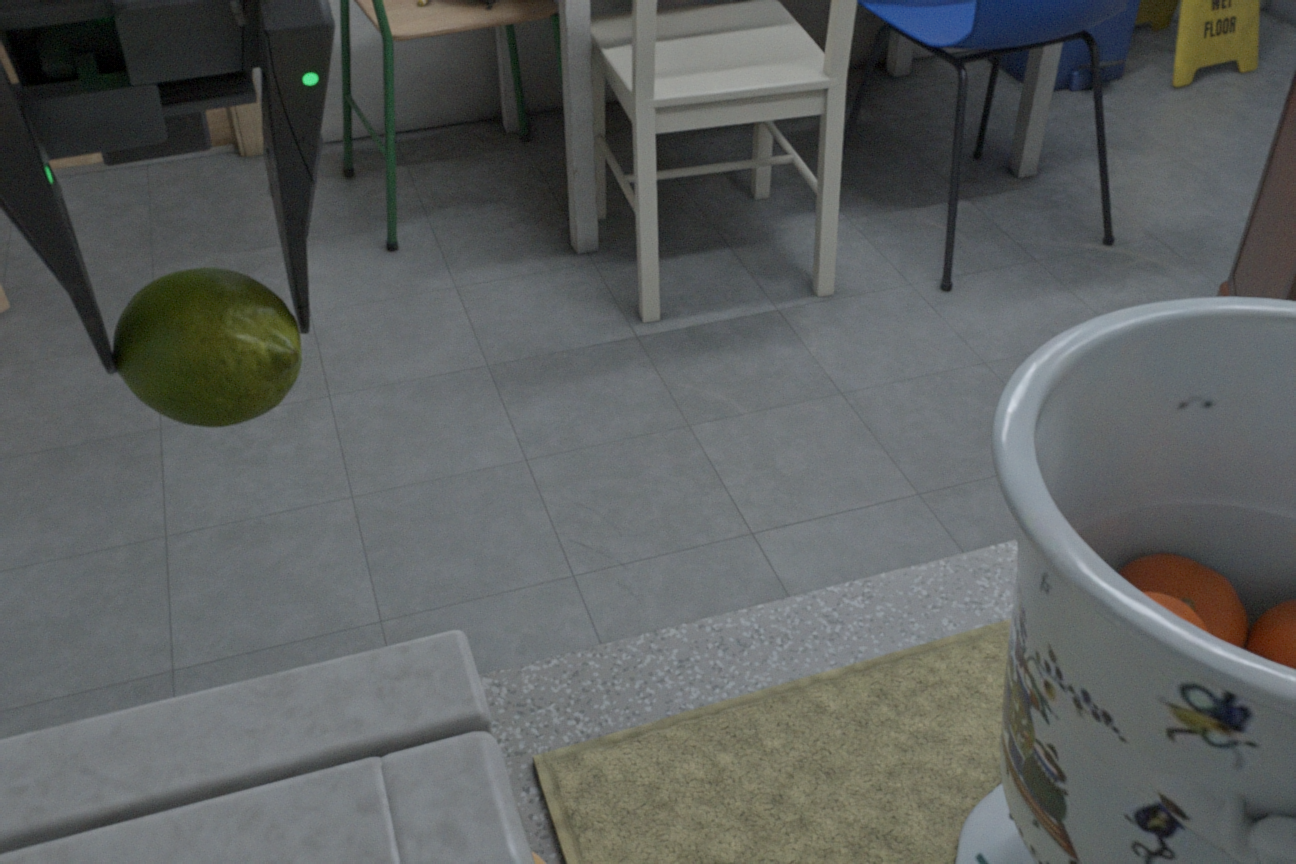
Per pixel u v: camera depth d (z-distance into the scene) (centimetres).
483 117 327.6
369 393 235.2
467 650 29.0
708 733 59.8
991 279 265.3
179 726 27.2
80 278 40.8
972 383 236.3
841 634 65.3
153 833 24.9
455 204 292.9
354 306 258.8
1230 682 31.3
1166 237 278.6
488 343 247.9
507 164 308.8
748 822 55.9
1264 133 319.4
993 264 270.1
